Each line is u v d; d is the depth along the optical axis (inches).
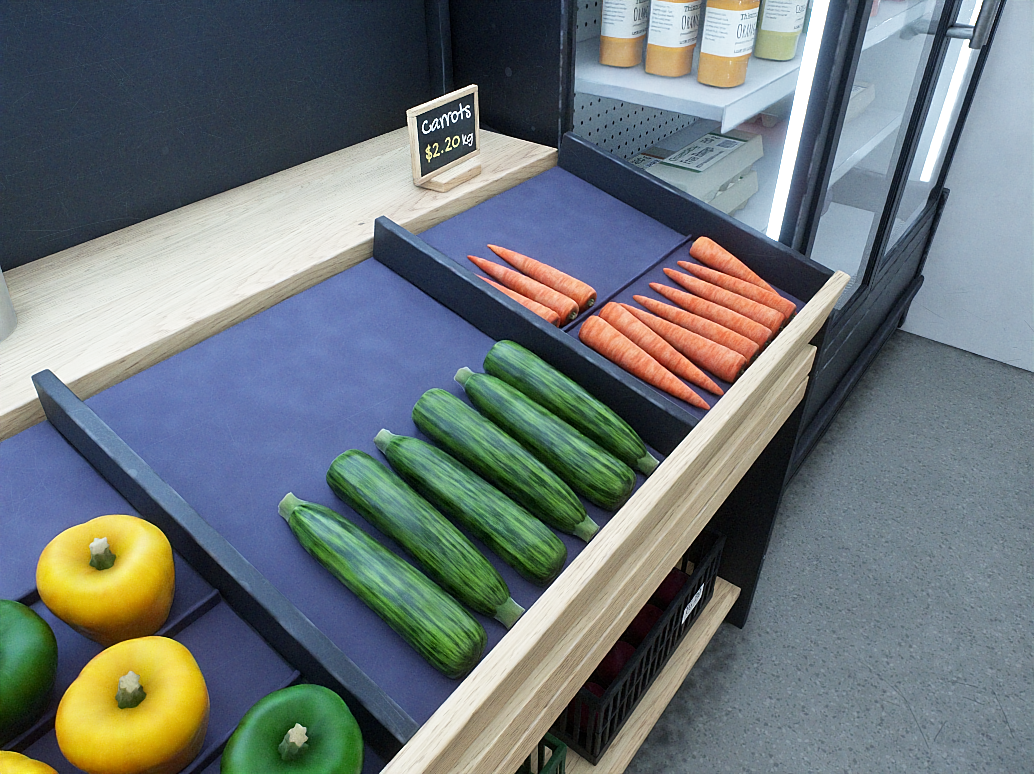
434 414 27.20
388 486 24.35
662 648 46.45
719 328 34.73
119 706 17.16
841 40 34.42
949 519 65.04
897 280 73.89
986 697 51.63
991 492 67.68
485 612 23.04
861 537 63.42
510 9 44.40
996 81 72.00
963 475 69.47
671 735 49.57
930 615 57.08
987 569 60.62
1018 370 82.95
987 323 83.18
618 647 46.63
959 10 51.85
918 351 85.98
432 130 38.61
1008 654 54.33
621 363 32.77
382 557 22.51
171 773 18.22
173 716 16.96
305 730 16.79
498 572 23.68
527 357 29.87
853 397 79.03
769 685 52.46
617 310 33.94
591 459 26.64
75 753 16.35
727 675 53.09
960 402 78.32
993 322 82.73
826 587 59.24
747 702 51.44
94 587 18.68
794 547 62.55
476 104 40.95
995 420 75.93
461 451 26.83
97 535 19.81
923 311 86.94
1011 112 72.45
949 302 84.64
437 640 21.15
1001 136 73.91
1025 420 75.92
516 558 24.01
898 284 75.48
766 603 58.03
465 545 23.56
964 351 85.98
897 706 51.14
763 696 51.79
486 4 45.27
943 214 80.64
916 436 73.95
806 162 37.98
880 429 74.82
